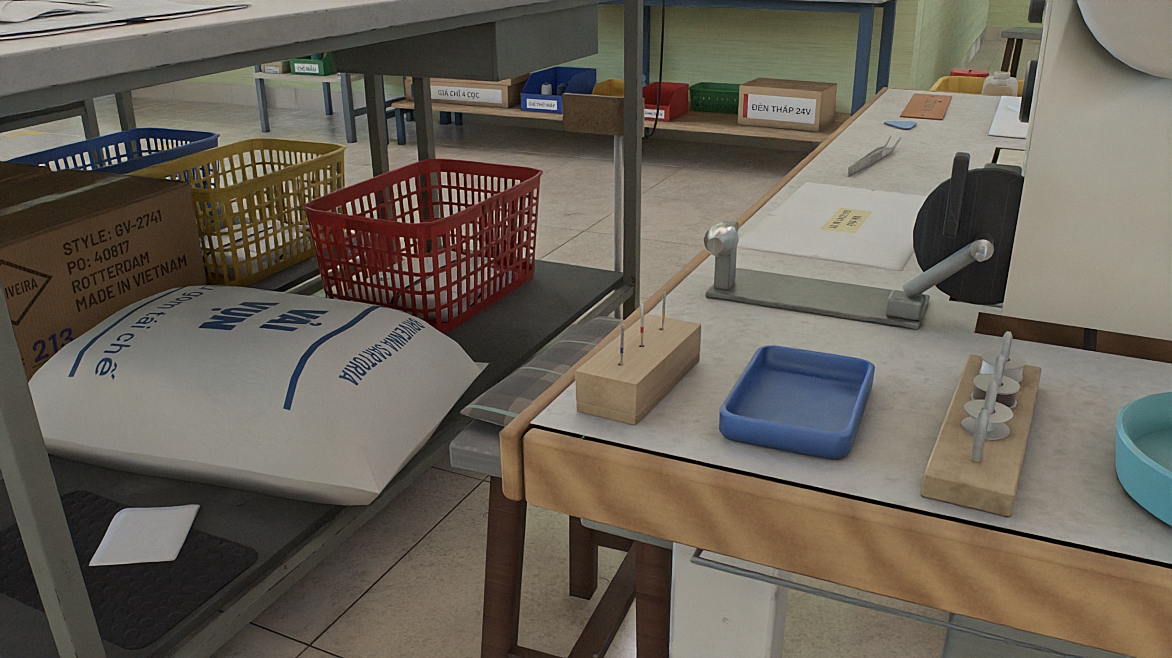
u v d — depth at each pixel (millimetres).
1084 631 355
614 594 1271
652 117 3976
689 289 608
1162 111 466
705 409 459
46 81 811
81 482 1496
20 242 1701
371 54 1910
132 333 1512
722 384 484
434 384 1558
